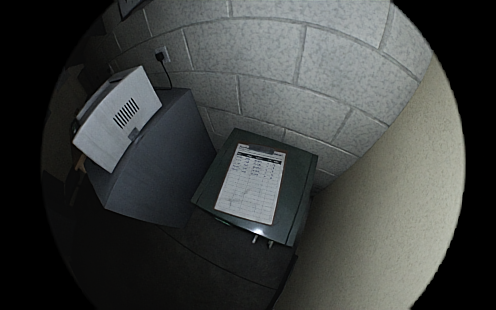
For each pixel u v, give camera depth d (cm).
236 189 52.7
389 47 14.1
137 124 41.8
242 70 40.8
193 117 66.8
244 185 53.4
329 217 59.4
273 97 46.0
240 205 49.8
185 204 85.7
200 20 26.7
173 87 58.6
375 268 18.2
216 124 74.4
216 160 59.4
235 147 61.8
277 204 49.8
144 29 29.2
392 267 13.4
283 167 56.7
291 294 51.2
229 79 45.8
